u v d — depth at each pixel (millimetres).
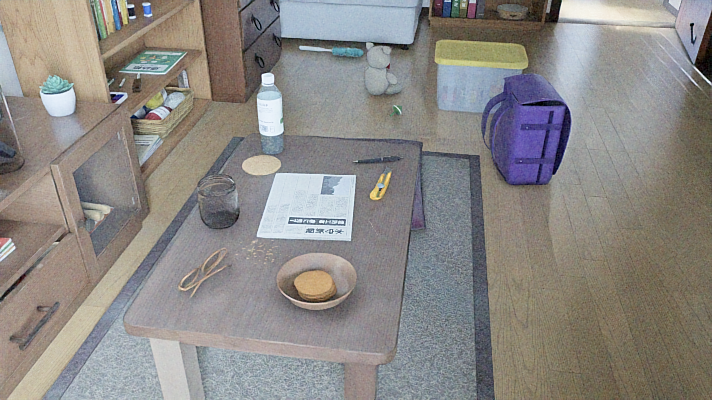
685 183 2175
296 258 1152
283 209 1366
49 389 1345
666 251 1823
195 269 1130
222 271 1186
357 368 1080
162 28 2479
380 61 2730
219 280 1162
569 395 1356
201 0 2512
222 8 2517
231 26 2553
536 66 3225
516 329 1532
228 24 2551
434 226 1909
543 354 1460
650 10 4251
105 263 1636
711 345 1492
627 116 2677
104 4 1908
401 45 3509
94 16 1837
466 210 1991
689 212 2010
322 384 1365
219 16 2538
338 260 1155
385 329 1054
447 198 2054
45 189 1427
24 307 1320
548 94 2003
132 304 1102
